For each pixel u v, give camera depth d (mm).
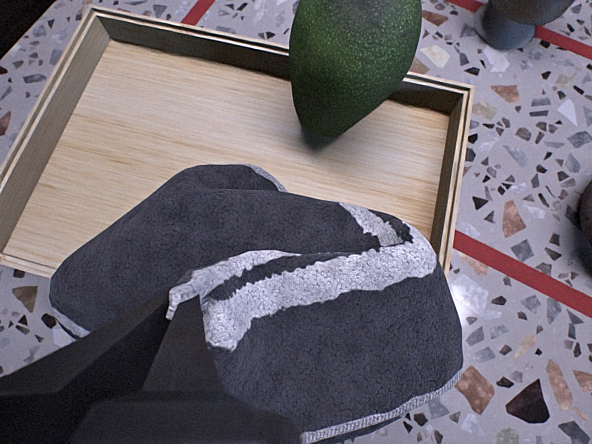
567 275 326
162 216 167
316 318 147
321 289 143
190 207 165
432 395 148
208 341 118
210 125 230
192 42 232
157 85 239
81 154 224
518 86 385
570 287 323
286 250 173
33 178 215
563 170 356
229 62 242
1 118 378
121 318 97
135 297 168
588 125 371
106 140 227
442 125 229
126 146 226
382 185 217
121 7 420
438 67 392
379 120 230
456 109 219
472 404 296
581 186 351
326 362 146
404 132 227
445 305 153
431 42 402
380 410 143
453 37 404
